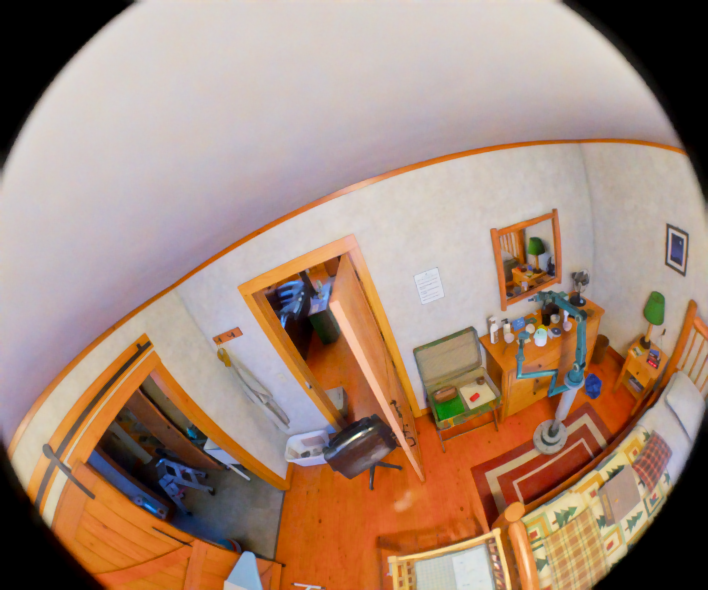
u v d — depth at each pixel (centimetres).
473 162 135.2
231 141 18.1
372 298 181.6
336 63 11.3
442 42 9.0
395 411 134.5
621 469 38.5
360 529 148.1
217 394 187.8
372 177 143.1
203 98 9.1
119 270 31.2
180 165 16.3
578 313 90.9
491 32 5.9
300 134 25.3
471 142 88.0
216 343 201.9
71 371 60.5
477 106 29.1
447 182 143.7
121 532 32.4
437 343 193.4
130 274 40.5
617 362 137.5
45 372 25.7
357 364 383.3
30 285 6.1
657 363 57.5
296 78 11.9
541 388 167.0
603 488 38.7
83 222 10.2
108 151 6.7
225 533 158.3
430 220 156.7
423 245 165.0
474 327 195.9
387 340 198.4
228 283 177.8
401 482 182.0
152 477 256.6
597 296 168.2
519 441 158.7
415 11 5.1
